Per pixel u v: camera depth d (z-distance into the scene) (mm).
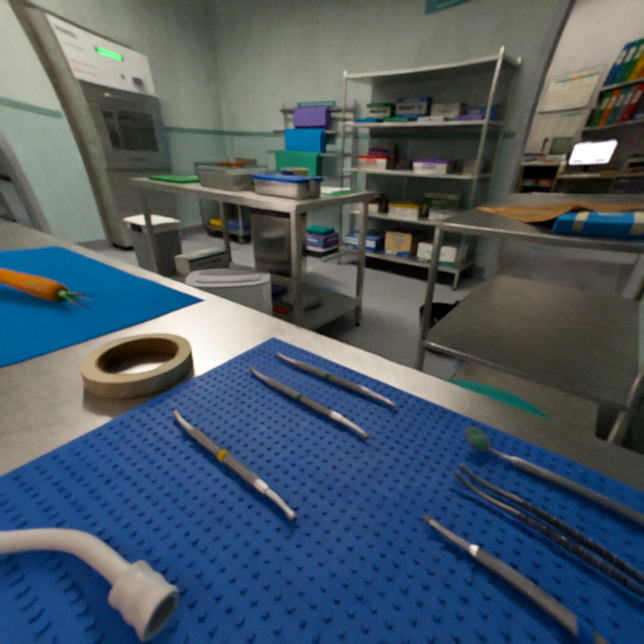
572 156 5423
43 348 450
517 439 324
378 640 197
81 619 211
